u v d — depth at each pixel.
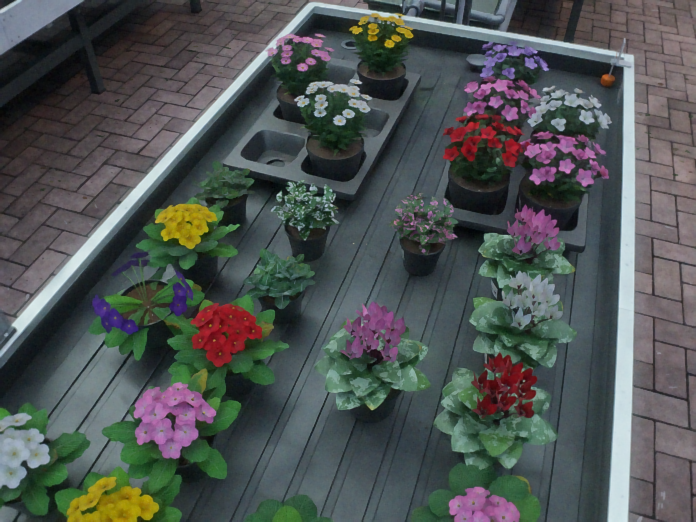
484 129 1.159
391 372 0.856
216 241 1.081
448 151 1.162
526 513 0.737
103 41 3.409
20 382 1.004
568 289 1.164
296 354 1.048
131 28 3.523
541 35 3.508
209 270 1.135
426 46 1.858
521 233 0.980
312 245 1.161
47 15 2.243
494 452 0.774
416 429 0.951
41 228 2.311
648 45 3.455
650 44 3.465
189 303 1.038
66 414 0.959
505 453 0.787
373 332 0.831
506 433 0.795
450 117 1.572
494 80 1.324
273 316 0.978
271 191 1.354
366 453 0.922
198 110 2.899
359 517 0.853
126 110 2.896
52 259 2.196
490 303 0.955
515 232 1.008
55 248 2.236
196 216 1.078
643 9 3.820
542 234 0.969
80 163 2.602
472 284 1.171
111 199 2.434
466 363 1.039
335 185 1.285
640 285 2.136
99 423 0.950
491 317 0.916
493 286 1.086
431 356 1.048
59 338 1.070
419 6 2.126
